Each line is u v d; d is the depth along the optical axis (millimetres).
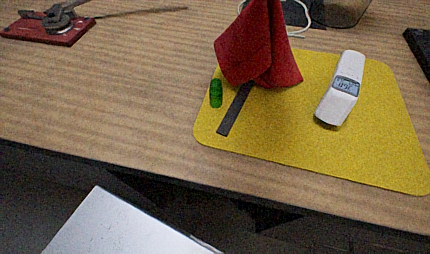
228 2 517
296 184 241
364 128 283
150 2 518
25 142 277
